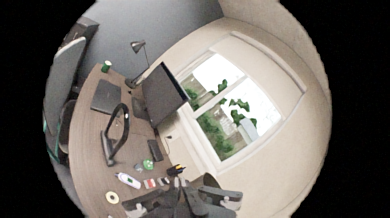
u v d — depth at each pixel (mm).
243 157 495
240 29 603
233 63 616
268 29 375
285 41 282
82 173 111
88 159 180
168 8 509
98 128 316
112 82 579
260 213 190
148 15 505
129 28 536
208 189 81
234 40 652
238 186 393
